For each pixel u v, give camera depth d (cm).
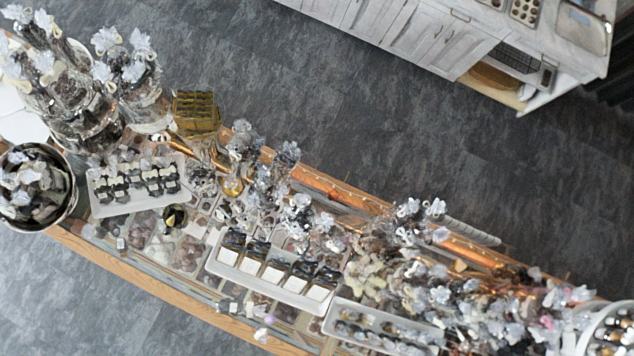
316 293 161.6
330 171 281.3
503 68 256.0
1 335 253.5
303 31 307.3
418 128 288.0
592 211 269.6
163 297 168.6
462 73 273.1
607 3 213.6
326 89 295.9
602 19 208.1
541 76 253.0
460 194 275.7
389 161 282.4
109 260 172.5
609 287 254.4
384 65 300.2
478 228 269.3
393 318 163.0
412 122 289.2
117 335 254.7
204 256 245.5
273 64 301.0
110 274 264.9
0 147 193.4
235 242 158.9
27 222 158.7
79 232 174.7
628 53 233.7
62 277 264.2
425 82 296.6
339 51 303.1
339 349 230.3
